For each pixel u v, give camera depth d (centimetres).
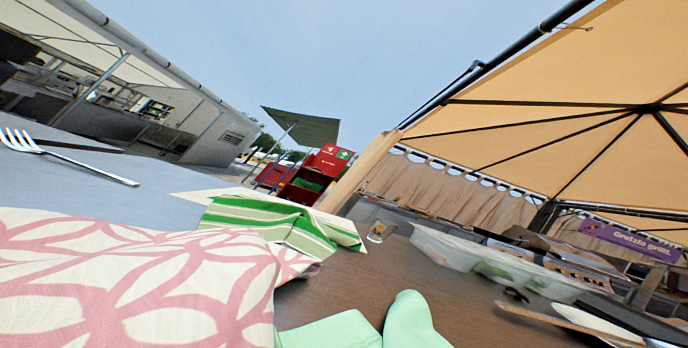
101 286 6.4
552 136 198.6
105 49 401.5
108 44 381.0
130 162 34.9
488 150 238.4
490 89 116.5
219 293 7.0
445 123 185.7
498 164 258.6
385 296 17.6
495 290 30.5
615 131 177.0
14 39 23.7
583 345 21.1
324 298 14.4
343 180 185.2
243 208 29.1
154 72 484.6
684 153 157.3
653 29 68.4
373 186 277.0
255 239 11.1
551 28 64.2
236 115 441.0
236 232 12.7
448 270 33.1
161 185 27.9
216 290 7.1
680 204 183.6
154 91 565.4
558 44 76.2
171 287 6.9
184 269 7.7
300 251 21.0
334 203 169.5
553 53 81.6
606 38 72.2
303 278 16.2
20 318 5.3
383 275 22.1
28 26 346.9
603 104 144.8
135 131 379.1
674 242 315.8
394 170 284.2
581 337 23.1
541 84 110.2
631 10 60.5
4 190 14.7
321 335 10.7
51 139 32.8
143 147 448.2
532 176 259.6
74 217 10.7
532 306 28.7
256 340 6.8
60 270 6.5
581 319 28.2
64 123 283.4
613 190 218.3
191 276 7.5
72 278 6.3
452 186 293.5
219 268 8.0
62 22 330.8
